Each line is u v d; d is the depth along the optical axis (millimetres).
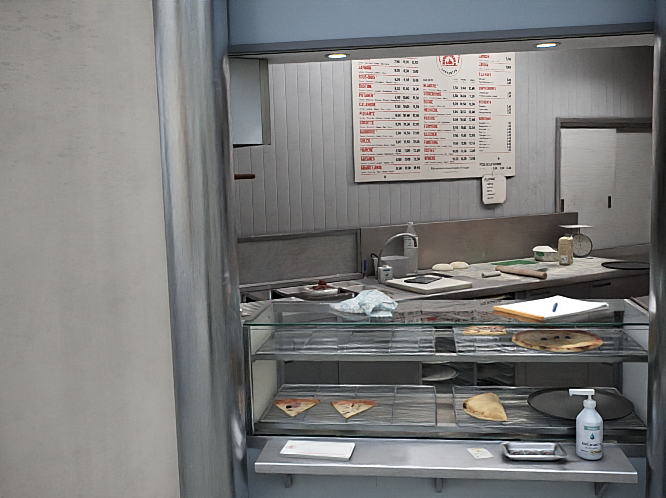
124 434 1898
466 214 4718
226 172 1939
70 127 1770
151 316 1905
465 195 4701
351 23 2052
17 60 1701
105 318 1849
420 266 4520
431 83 4485
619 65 5278
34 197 1744
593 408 2007
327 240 4184
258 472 2056
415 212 4523
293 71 4046
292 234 4061
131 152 1845
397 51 2163
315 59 2271
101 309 1842
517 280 4005
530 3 1981
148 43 1842
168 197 1886
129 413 1899
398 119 4391
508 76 4773
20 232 1736
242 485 2044
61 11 1738
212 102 1886
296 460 2062
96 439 1864
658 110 1791
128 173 1846
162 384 1935
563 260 4514
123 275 1862
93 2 1771
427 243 4531
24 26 1702
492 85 4716
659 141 1792
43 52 1727
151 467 1940
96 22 1778
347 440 2196
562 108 5044
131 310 1879
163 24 1833
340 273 4244
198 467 1961
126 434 1900
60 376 1808
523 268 4311
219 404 1961
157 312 1912
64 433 1824
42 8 1718
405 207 4484
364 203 4340
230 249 1964
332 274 4217
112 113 1815
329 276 4167
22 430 1776
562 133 5045
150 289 1898
